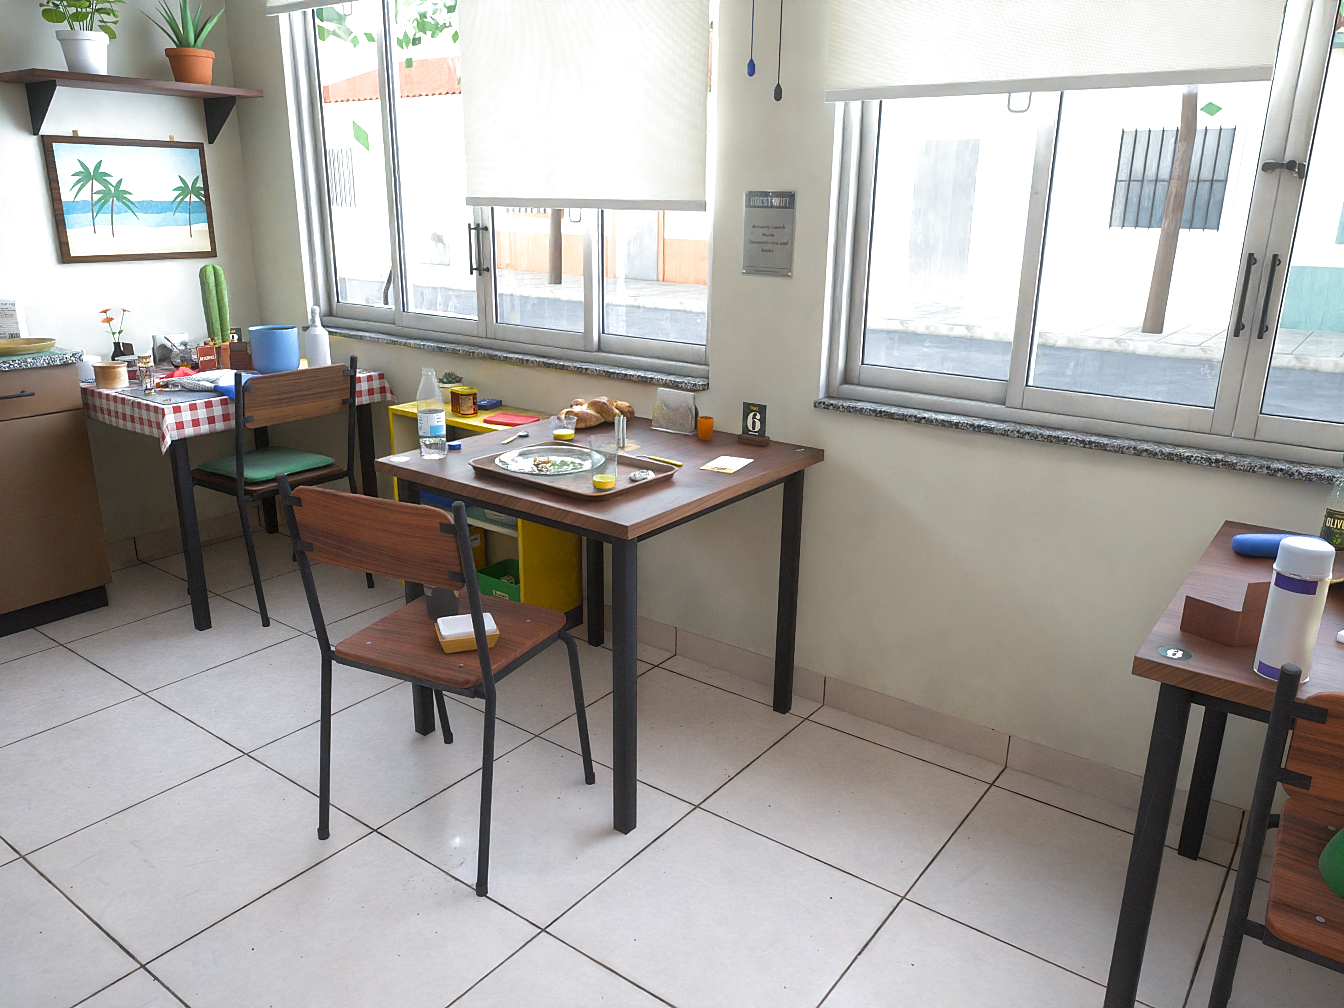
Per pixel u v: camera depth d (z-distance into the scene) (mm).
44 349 3072
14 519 3069
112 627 3250
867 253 2513
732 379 2750
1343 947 1285
